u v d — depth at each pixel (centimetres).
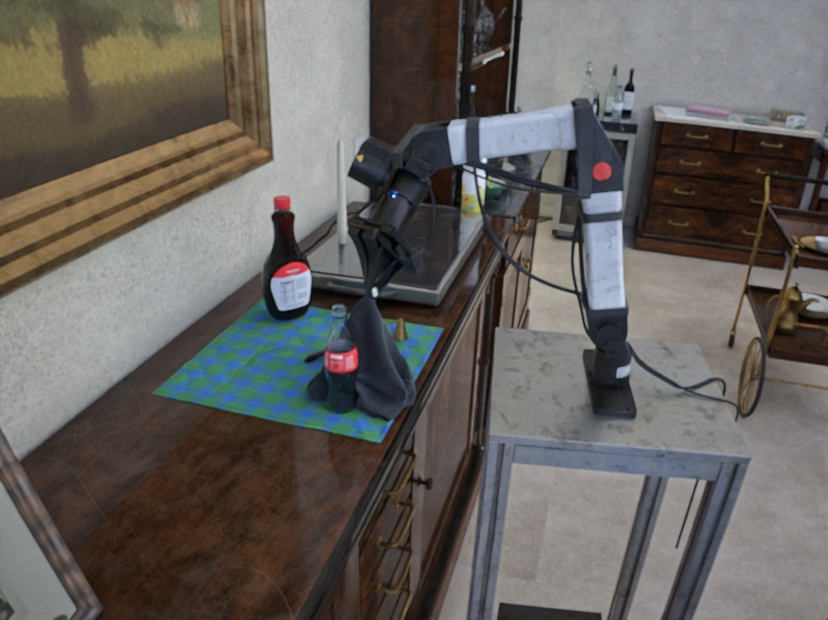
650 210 429.8
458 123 96.1
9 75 78.1
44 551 62.8
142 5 98.9
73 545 77.2
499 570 196.7
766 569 196.4
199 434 97.9
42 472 88.7
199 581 73.5
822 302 293.2
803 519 215.9
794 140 385.1
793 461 244.0
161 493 86.2
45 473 88.5
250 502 85.4
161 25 104.1
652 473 98.6
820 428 263.3
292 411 103.7
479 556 110.9
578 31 437.9
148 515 82.5
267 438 97.6
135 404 104.2
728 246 426.5
